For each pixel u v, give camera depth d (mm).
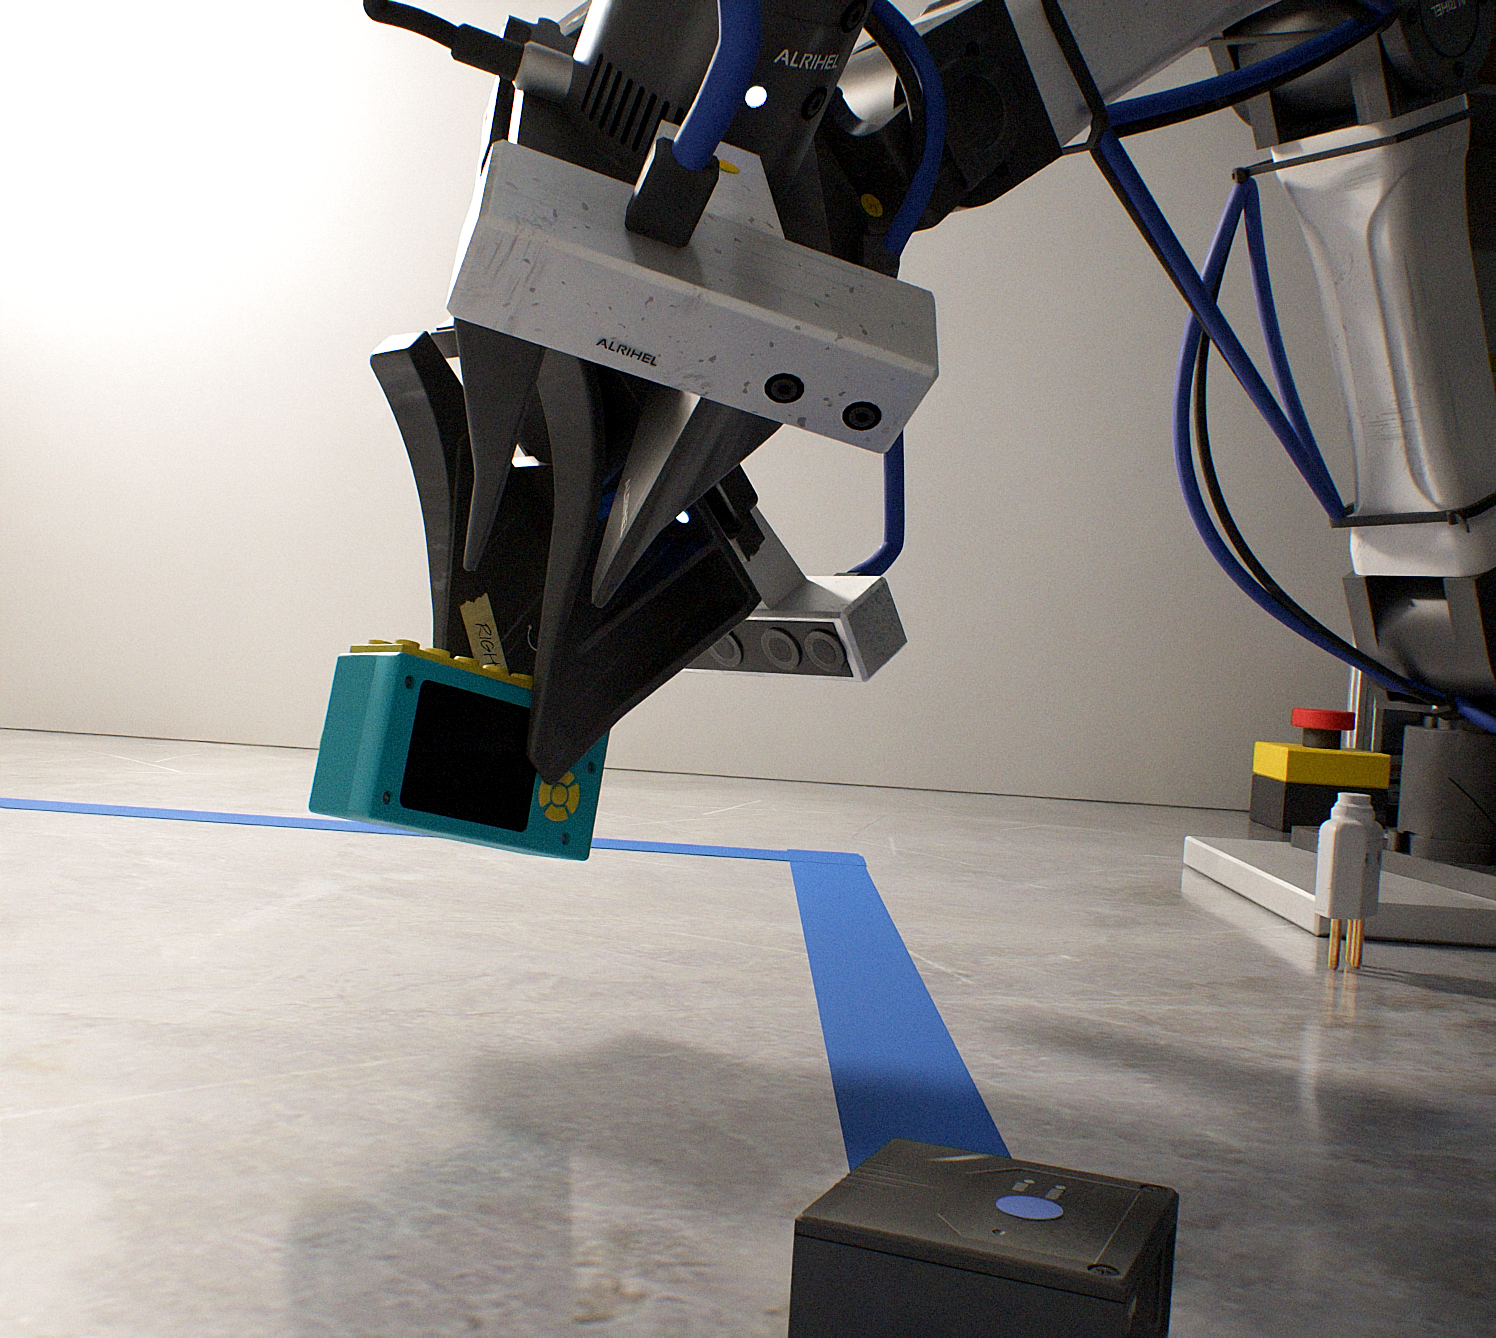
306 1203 310
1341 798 622
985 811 1107
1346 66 688
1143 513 1232
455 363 1225
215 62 1219
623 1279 285
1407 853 786
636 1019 470
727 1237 308
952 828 995
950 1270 242
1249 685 1235
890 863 825
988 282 1227
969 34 553
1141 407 1230
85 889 610
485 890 666
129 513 1224
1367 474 756
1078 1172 279
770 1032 465
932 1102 405
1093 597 1232
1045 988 550
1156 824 1098
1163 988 563
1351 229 715
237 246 1221
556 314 316
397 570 1227
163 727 1228
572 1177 335
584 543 455
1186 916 721
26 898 586
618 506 433
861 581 534
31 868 647
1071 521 1231
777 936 610
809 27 361
